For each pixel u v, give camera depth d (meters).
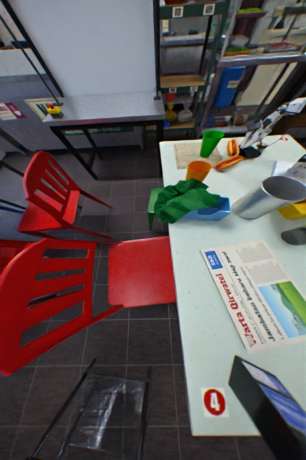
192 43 1.582
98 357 0.765
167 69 1.812
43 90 1.113
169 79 1.261
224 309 0.285
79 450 0.608
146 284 0.582
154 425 0.636
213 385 0.230
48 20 0.737
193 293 0.302
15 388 0.716
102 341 0.801
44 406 0.679
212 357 0.248
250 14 0.826
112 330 0.826
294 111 0.347
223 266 0.323
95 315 0.869
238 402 0.219
